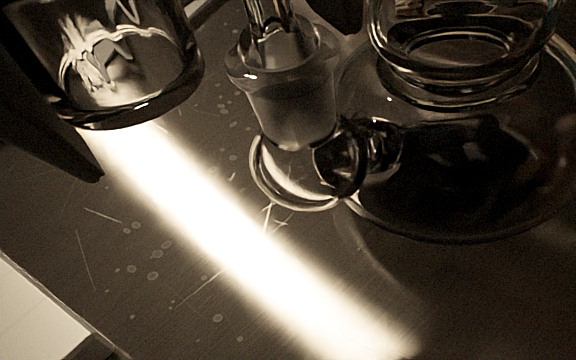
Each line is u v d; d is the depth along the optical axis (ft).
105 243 0.686
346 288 0.582
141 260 0.658
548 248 0.568
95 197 0.744
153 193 0.728
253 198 0.689
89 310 0.625
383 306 0.560
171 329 0.589
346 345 0.540
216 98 0.836
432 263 0.582
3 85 0.228
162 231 0.682
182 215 0.693
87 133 0.839
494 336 0.519
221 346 0.565
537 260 0.562
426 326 0.538
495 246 0.581
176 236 0.672
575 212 0.590
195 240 0.663
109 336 0.597
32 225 0.731
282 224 0.654
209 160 0.749
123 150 0.797
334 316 0.563
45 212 0.743
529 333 0.515
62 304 0.577
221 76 0.871
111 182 0.757
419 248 0.597
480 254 0.578
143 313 0.609
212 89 0.853
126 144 0.805
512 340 0.513
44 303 0.577
